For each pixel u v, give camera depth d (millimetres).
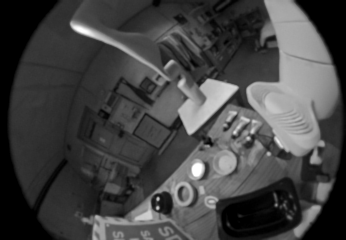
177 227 185
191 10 988
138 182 1907
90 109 1251
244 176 178
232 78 1385
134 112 1588
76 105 1080
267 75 770
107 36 110
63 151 1073
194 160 330
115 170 1658
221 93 443
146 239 100
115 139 1708
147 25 1062
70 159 1244
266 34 579
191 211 218
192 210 219
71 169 1263
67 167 1138
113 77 1273
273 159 134
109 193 1623
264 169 142
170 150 1741
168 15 1065
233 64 1546
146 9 846
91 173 1433
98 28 76
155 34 1214
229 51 1620
